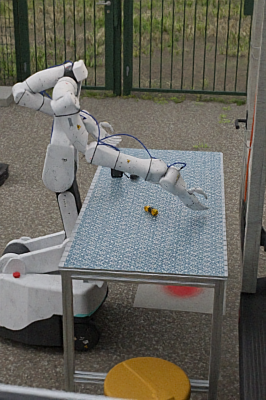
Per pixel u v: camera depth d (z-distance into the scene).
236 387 3.484
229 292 4.298
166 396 2.795
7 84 8.739
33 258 3.706
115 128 7.180
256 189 3.099
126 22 7.952
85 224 3.342
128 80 8.212
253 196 3.114
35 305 3.642
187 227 3.319
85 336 3.690
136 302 4.183
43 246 3.862
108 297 4.238
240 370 2.980
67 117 3.195
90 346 3.712
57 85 3.244
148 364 2.996
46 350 3.752
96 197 3.631
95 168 6.164
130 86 8.190
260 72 2.896
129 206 3.532
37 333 3.678
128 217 3.415
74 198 3.600
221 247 3.137
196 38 11.276
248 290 3.302
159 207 3.523
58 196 3.593
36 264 3.719
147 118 7.495
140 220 3.385
